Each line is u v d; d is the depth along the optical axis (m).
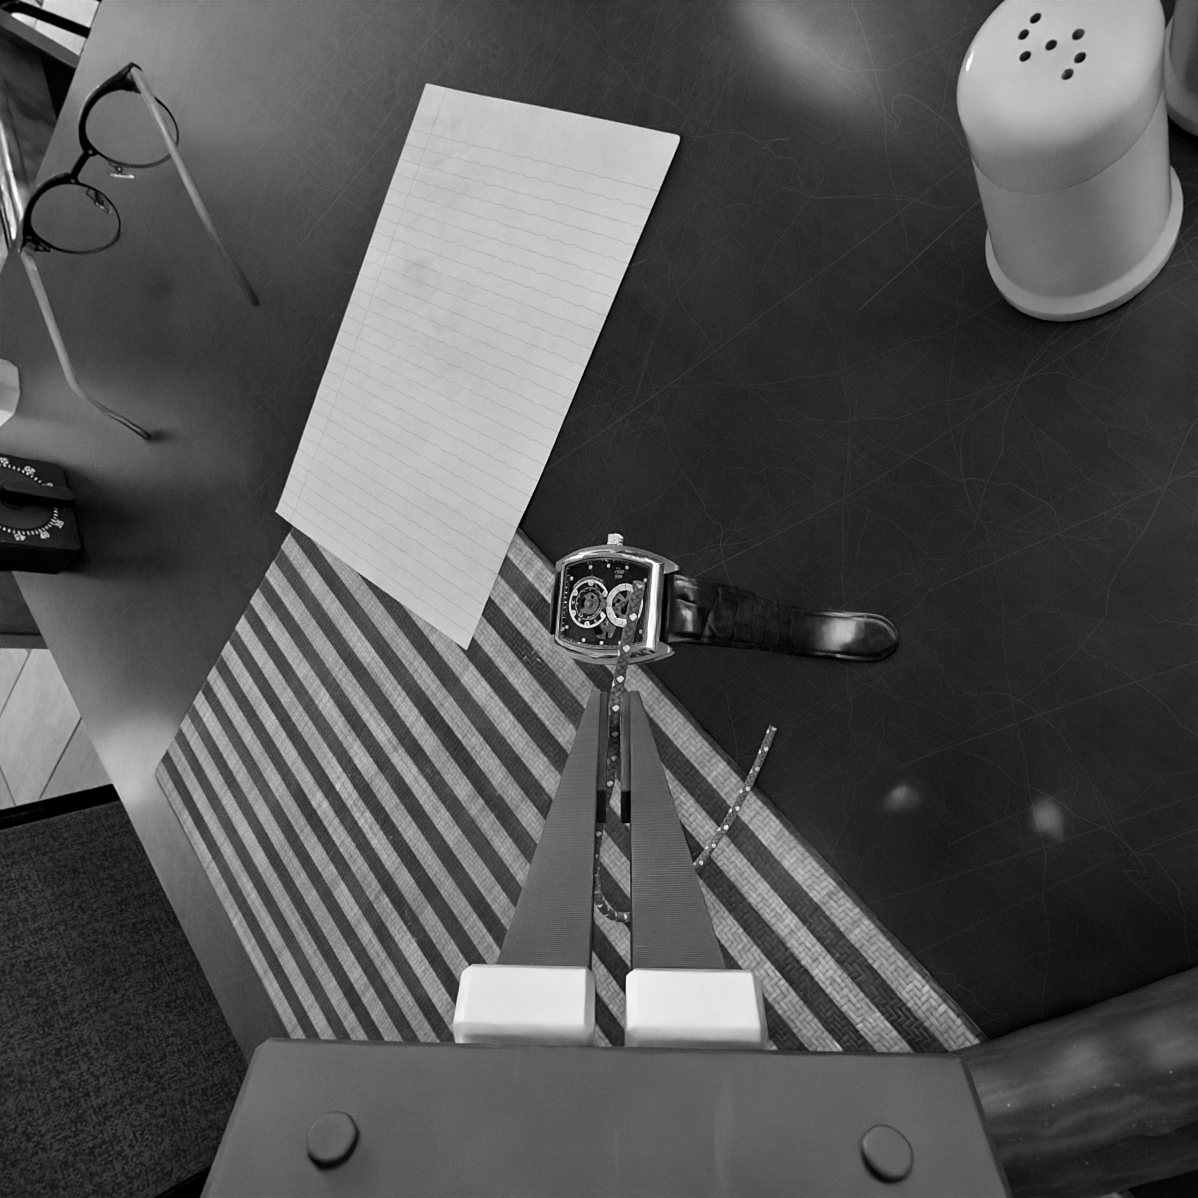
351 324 0.404
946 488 0.254
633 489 0.314
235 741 0.435
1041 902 0.234
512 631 0.340
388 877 0.371
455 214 0.370
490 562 0.347
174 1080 0.663
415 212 0.384
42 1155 0.595
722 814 0.286
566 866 0.154
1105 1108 0.193
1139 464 0.227
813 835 0.271
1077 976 0.229
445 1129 0.107
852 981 0.260
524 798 0.332
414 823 0.364
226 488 0.453
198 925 0.448
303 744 0.406
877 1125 0.106
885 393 0.265
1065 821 0.232
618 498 0.317
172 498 0.481
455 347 0.366
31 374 0.585
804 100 0.284
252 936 0.420
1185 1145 0.186
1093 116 0.162
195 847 0.450
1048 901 0.234
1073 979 0.229
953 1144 0.106
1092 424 0.233
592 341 0.327
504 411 0.349
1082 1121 0.195
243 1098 0.110
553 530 0.333
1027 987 0.235
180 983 0.717
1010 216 0.197
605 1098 0.110
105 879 0.750
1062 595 0.235
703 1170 0.103
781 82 0.289
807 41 0.285
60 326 0.566
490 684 0.344
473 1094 0.111
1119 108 0.161
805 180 0.283
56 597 0.550
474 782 0.347
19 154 0.937
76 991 0.677
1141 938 0.221
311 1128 0.106
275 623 0.422
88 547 0.531
